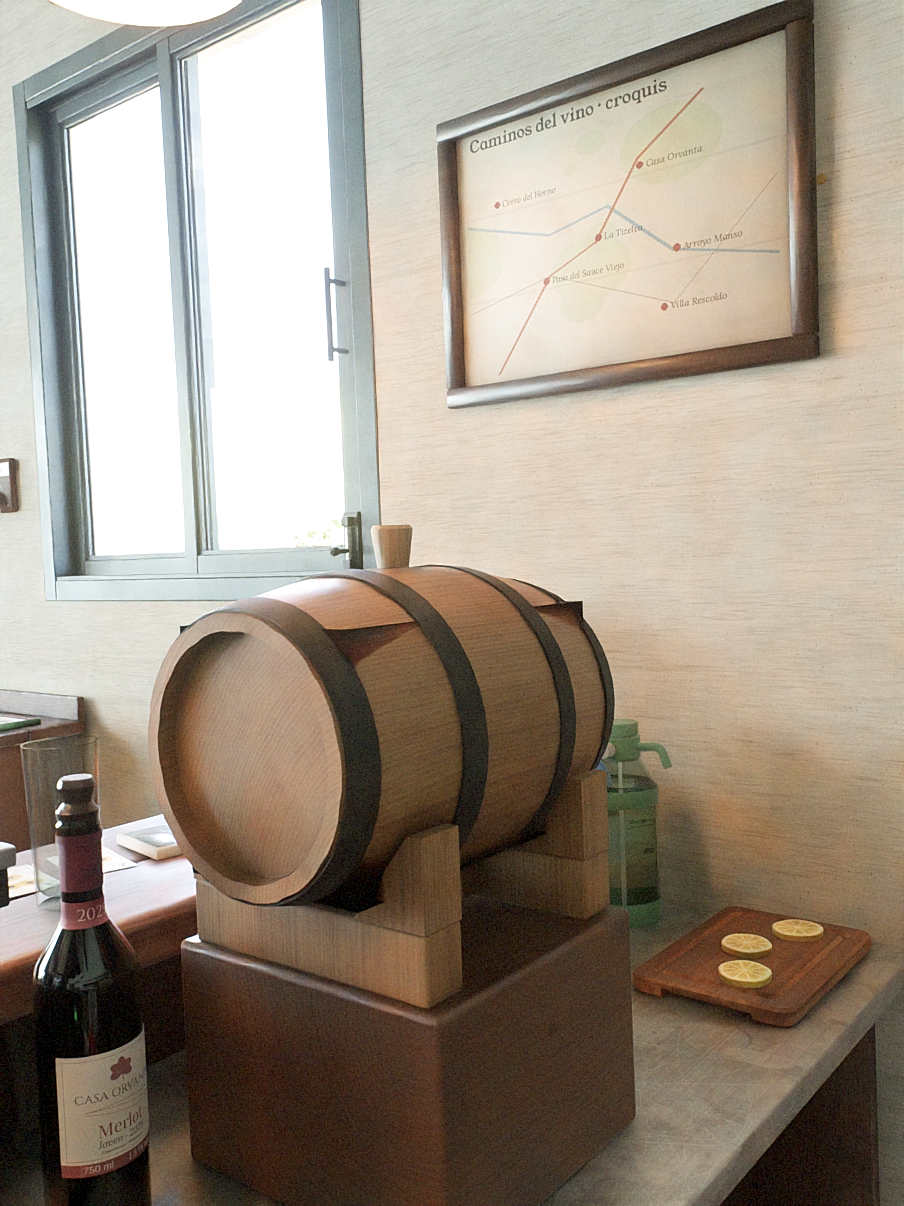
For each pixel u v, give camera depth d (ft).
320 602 2.455
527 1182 2.558
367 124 5.611
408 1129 2.370
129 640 7.197
